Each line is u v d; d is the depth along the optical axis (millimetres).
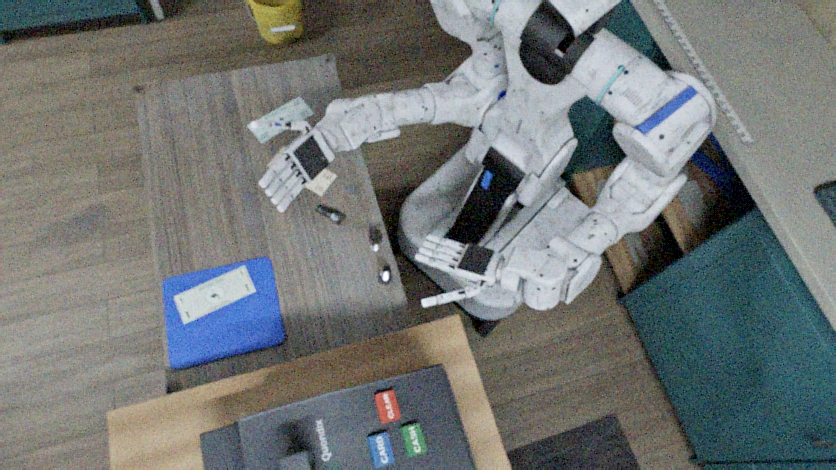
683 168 1727
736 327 1442
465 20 981
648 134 866
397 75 2432
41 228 1969
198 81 1345
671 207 1689
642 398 1910
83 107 2206
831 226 1216
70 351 1797
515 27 909
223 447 799
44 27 2335
